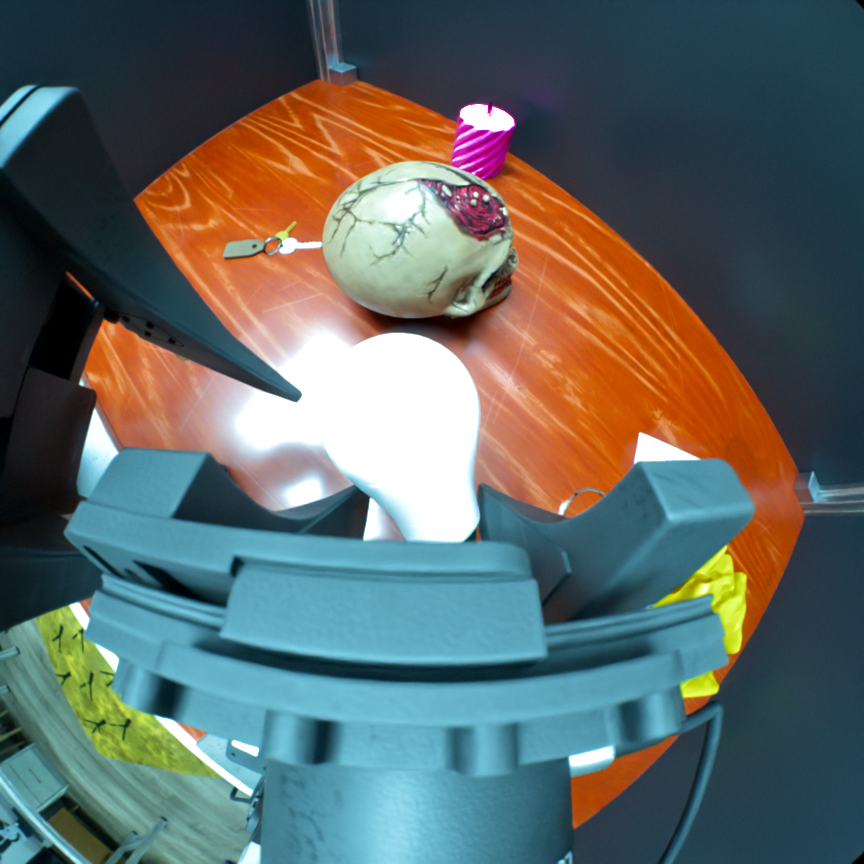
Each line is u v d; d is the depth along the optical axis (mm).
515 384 356
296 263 363
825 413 276
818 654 192
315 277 361
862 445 229
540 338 367
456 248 228
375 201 211
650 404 365
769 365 332
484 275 256
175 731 264
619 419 359
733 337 362
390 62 364
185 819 746
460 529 129
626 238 398
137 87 212
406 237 218
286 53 338
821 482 332
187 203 371
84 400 84
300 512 88
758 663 278
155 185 376
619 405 362
